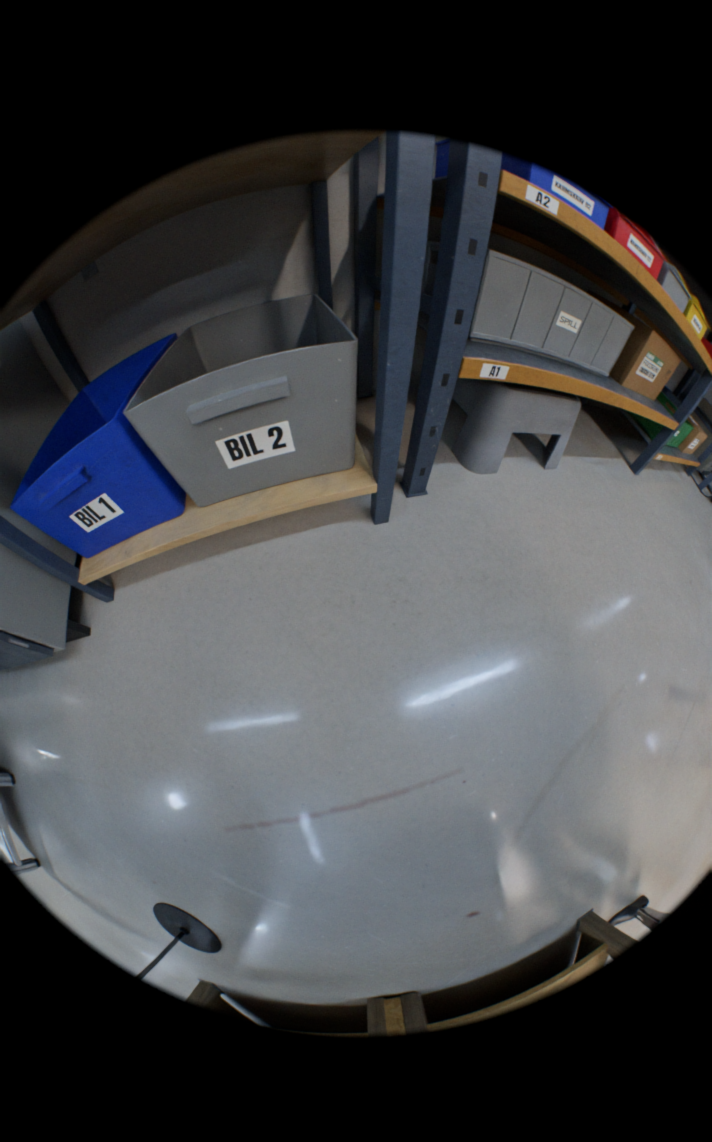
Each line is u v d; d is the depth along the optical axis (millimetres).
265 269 298
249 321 378
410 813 338
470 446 541
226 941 171
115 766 331
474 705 405
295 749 380
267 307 359
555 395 409
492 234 221
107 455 227
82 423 329
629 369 293
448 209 79
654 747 323
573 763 348
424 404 350
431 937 206
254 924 215
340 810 342
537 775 348
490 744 378
